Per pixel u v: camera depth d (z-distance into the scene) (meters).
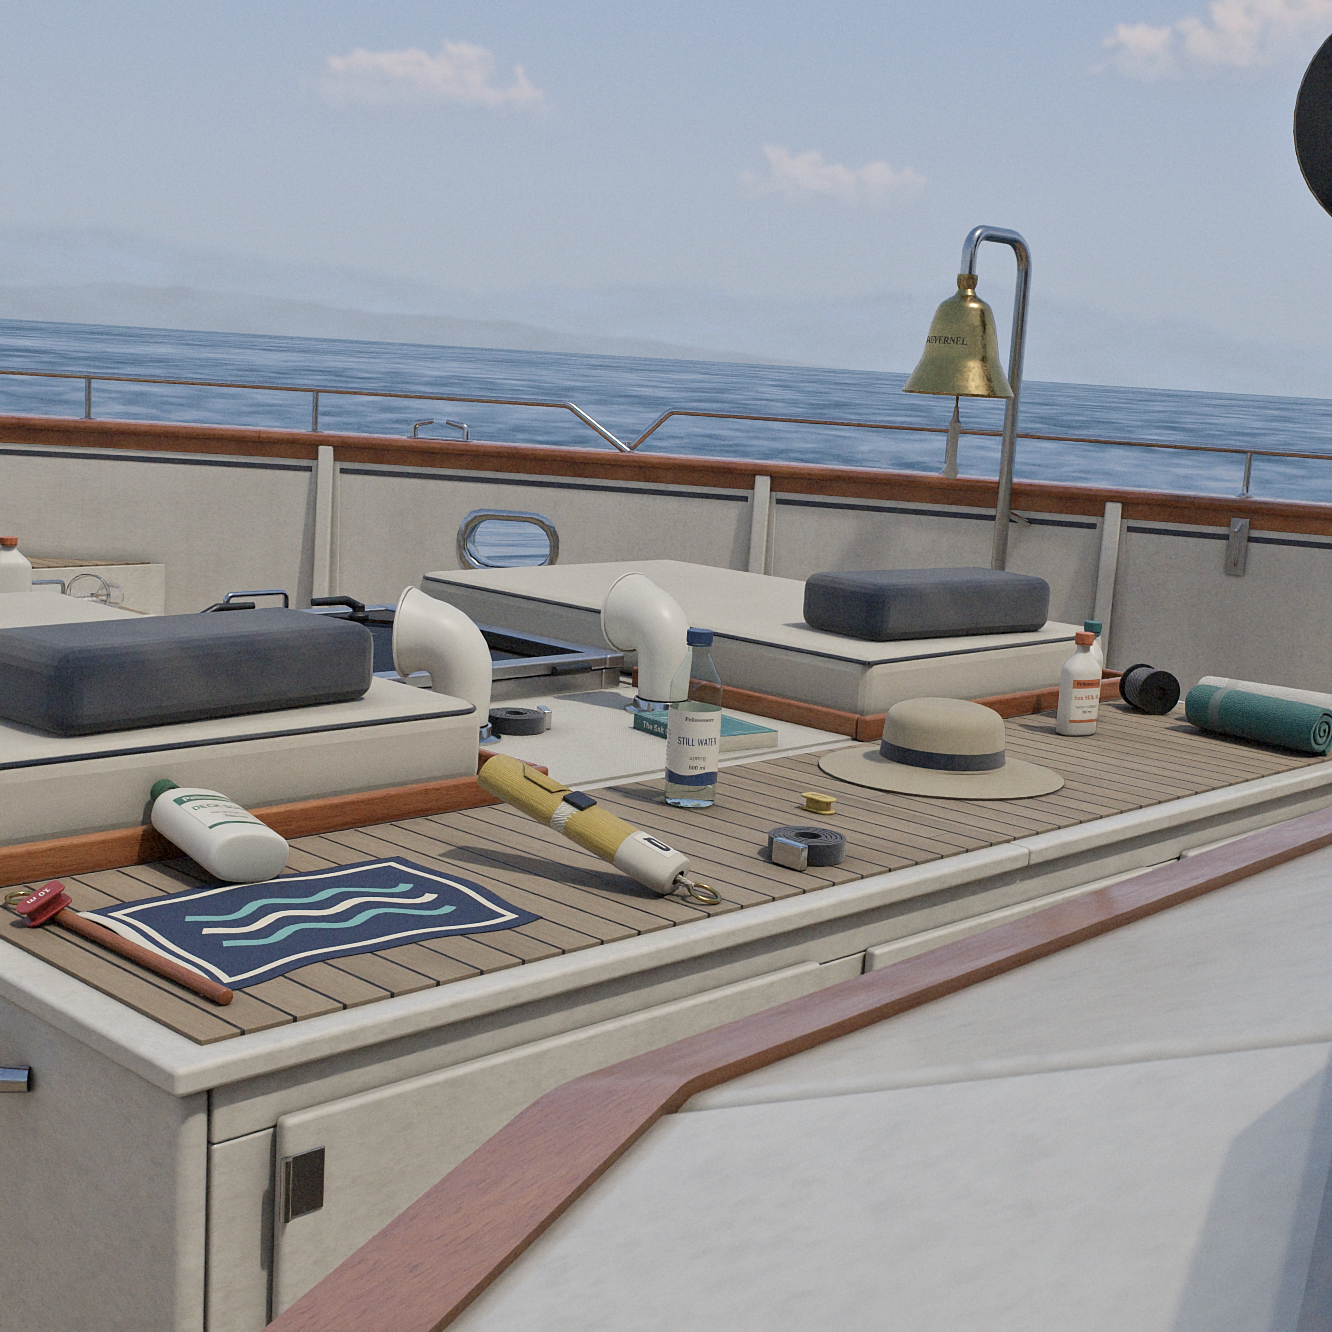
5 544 4.520
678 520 5.710
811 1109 0.336
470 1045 1.723
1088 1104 0.290
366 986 1.683
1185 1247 0.230
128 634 2.169
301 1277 1.598
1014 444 5.311
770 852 2.202
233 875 1.948
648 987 1.888
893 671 3.060
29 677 2.070
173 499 5.828
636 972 1.853
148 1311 1.567
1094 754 2.939
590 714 3.016
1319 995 0.317
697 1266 0.280
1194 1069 0.289
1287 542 5.246
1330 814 0.625
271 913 1.875
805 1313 0.250
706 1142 0.338
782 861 2.168
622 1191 0.327
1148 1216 0.243
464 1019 1.696
